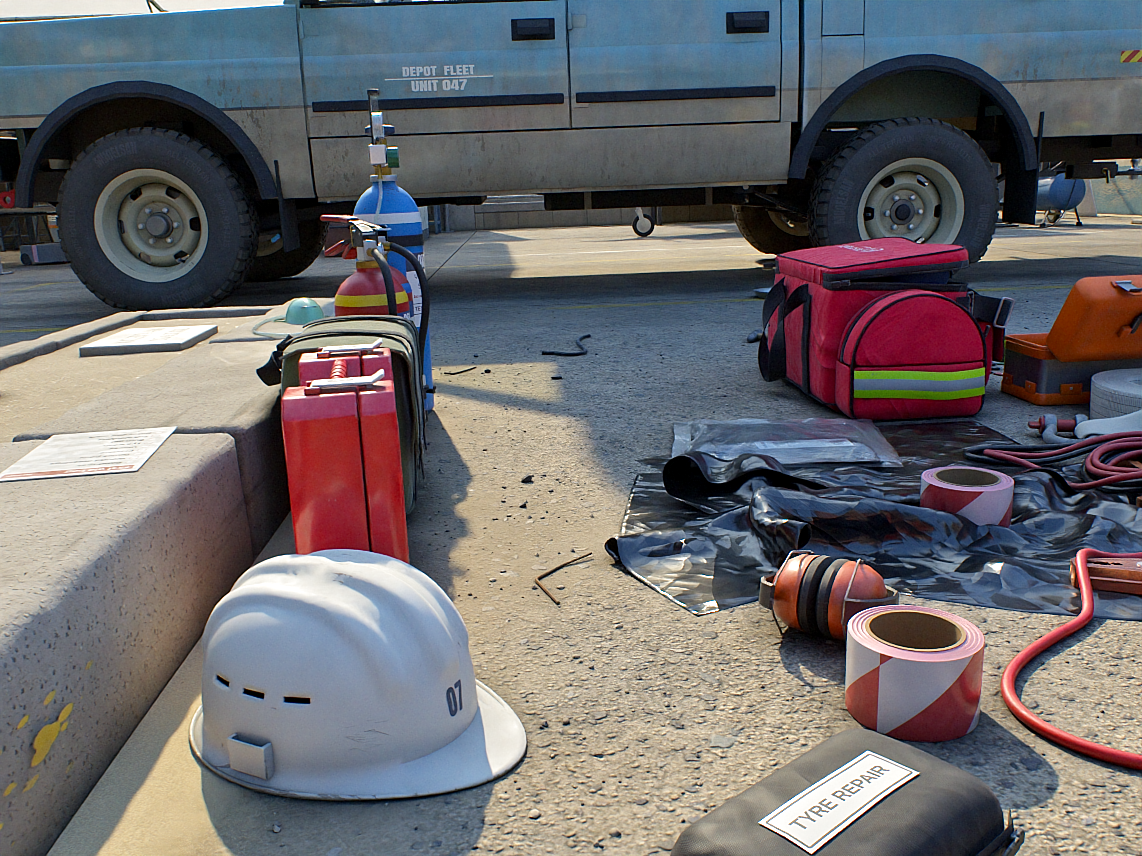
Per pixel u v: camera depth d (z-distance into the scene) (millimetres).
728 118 3993
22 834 696
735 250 6699
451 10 3860
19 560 814
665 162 4039
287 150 3953
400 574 870
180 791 796
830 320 1944
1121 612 1055
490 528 1392
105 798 788
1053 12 3961
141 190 4047
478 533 1373
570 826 737
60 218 3977
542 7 3871
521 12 3870
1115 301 1793
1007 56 3981
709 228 9944
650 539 1260
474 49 3891
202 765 832
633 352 2800
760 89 3959
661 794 772
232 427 1281
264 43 3855
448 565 1260
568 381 2419
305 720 782
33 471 1078
